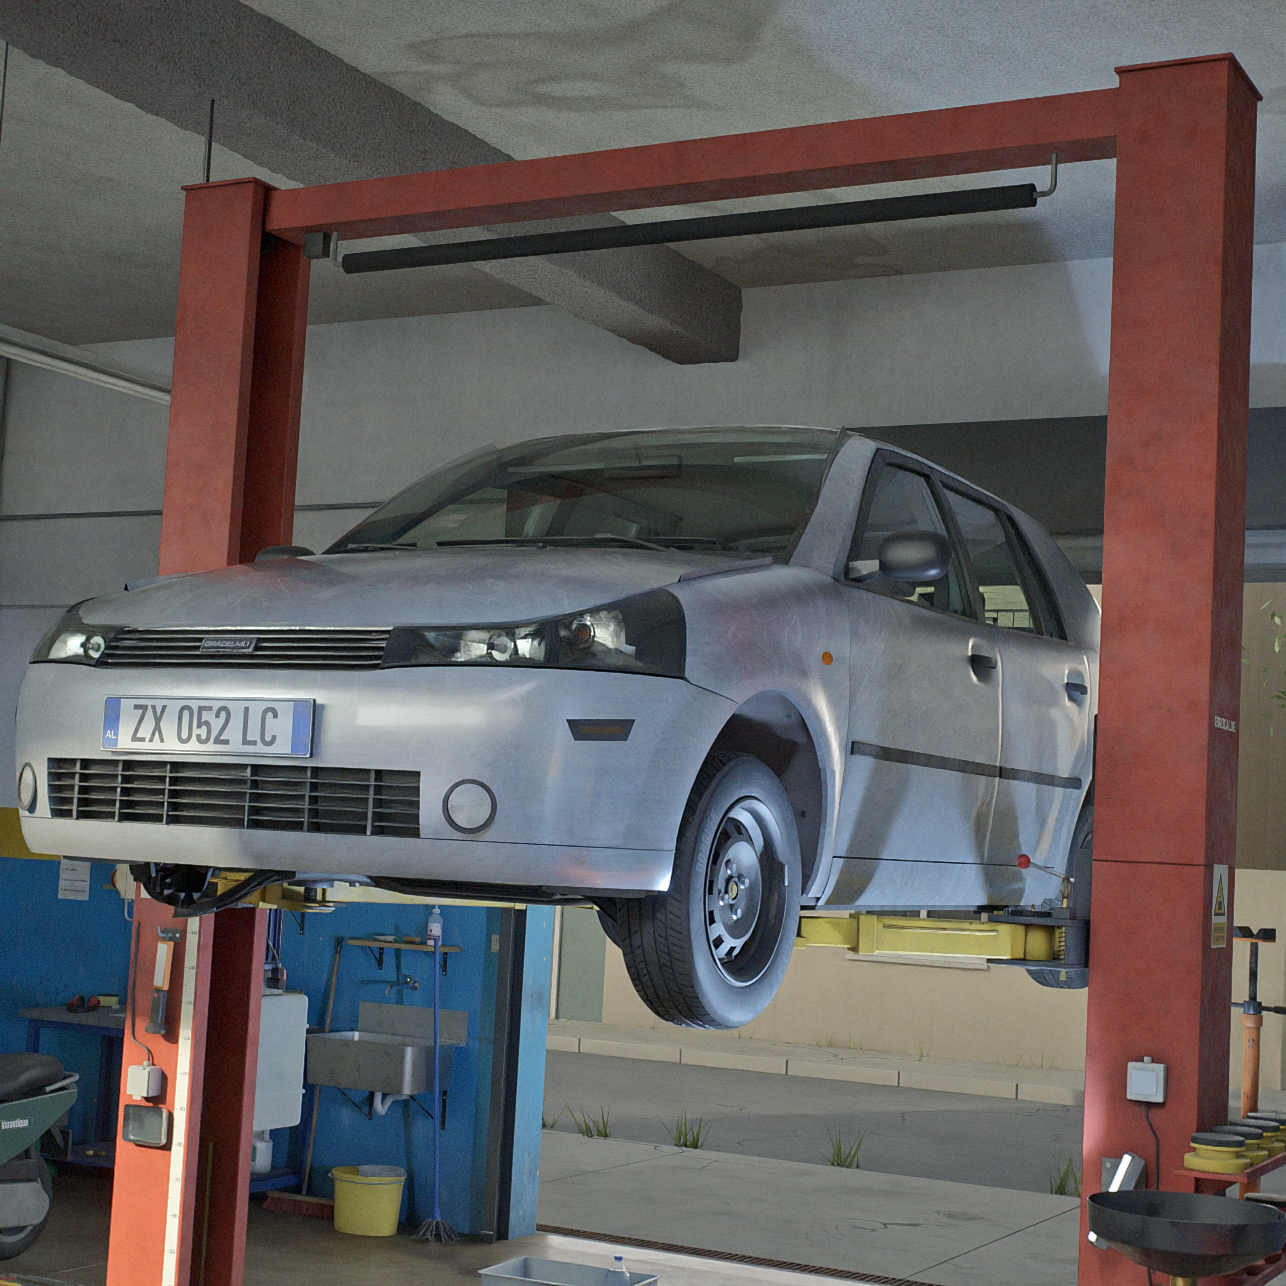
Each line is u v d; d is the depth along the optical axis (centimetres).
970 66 696.0
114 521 1154.2
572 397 1024.9
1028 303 920.8
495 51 704.9
